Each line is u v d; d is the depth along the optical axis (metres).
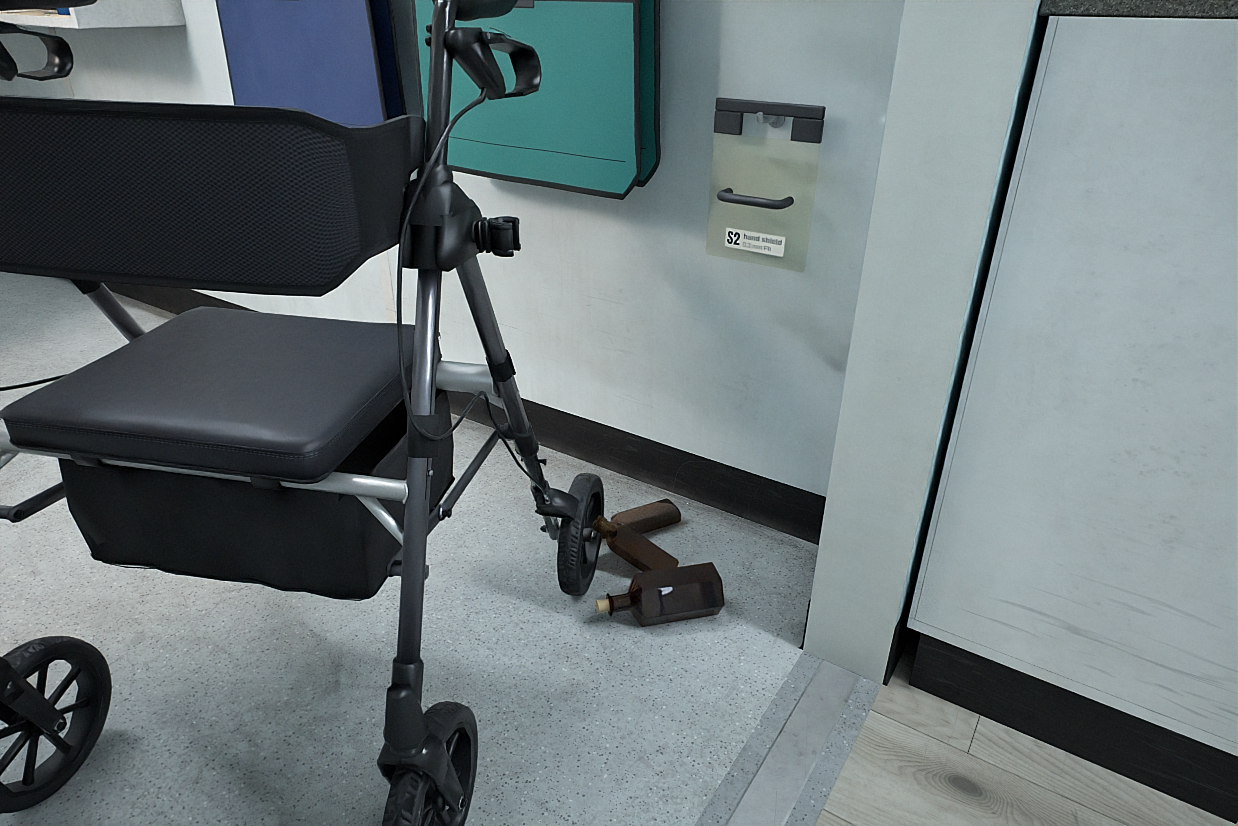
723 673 1.188
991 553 1.021
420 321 0.740
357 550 0.839
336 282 0.700
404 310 1.857
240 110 0.637
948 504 1.027
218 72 1.895
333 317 2.020
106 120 0.661
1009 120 0.811
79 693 1.055
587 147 1.276
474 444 1.772
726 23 1.195
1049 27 0.778
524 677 1.178
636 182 1.255
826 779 1.031
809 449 1.400
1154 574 0.921
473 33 0.731
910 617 1.125
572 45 1.223
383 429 1.083
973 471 0.992
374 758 1.053
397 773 0.816
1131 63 0.755
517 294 1.641
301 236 0.679
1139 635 0.958
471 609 1.305
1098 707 1.022
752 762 1.053
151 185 0.677
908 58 0.837
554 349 1.644
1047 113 0.806
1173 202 0.778
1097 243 0.825
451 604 1.315
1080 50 0.772
